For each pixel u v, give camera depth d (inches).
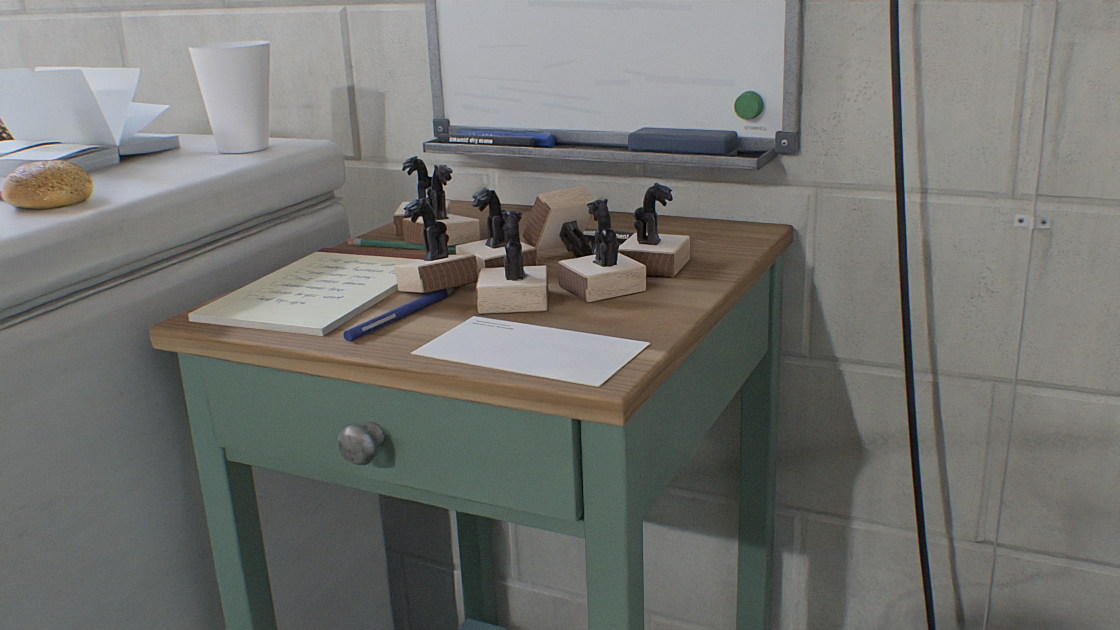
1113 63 38.13
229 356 34.55
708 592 53.46
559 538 56.53
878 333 45.30
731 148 43.39
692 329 33.54
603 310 35.47
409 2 50.24
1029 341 42.62
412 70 51.22
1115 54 38.01
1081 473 43.36
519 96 48.59
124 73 44.48
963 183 41.80
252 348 33.96
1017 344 42.64
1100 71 38.40
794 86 42.85
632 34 45.28
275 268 43.68
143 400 37.87
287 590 46.70
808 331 46.78
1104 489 43.16
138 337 37.34
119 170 42.24
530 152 46.35
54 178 35.76
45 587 34.76
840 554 49.51
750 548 49.12
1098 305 41.01
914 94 41.53
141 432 37.94
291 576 46.86
